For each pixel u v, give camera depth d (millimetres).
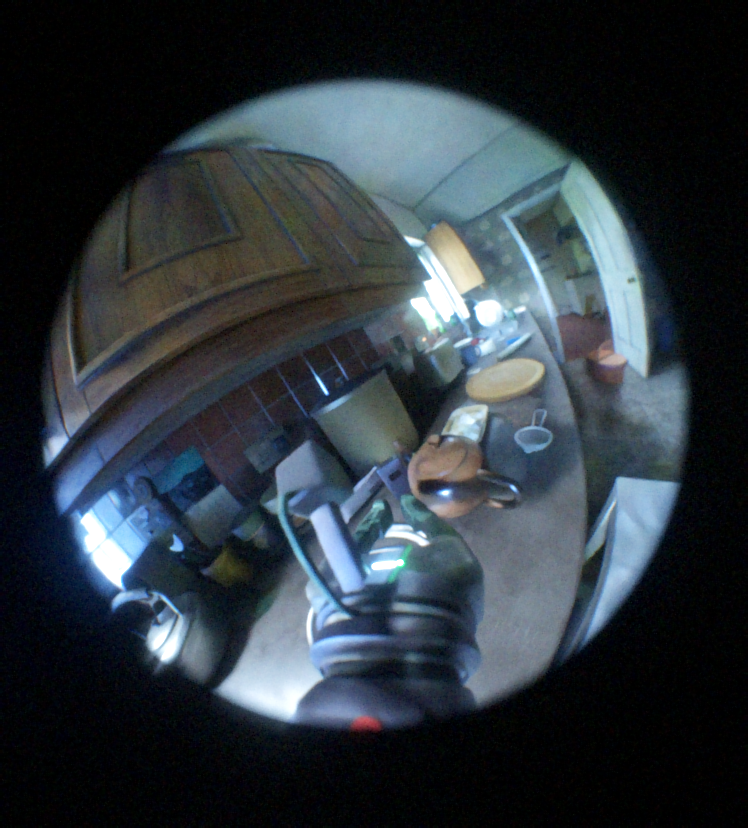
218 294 168
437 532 94
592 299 1228
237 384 451
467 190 921
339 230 308
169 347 133
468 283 1433
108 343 71
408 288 500
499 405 385
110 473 151
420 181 978
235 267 183
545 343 465
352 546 51
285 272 225
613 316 561
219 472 384
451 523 211
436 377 678
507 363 508
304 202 256
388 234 423
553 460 172
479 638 56
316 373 597
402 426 421
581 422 727
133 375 101
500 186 666
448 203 1177
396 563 61
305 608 159
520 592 75
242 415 447
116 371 83
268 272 207
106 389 73
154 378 145
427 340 1011
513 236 995
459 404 523
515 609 62
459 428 406
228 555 235
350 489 63
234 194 157
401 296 470
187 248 125
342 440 404
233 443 421
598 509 310
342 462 614
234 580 206
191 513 305
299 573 236
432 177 920
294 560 273
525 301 1362
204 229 140
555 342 1309
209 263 157
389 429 397
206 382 197
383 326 809
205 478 354
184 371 175
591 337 1169
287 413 527
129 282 78
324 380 611
